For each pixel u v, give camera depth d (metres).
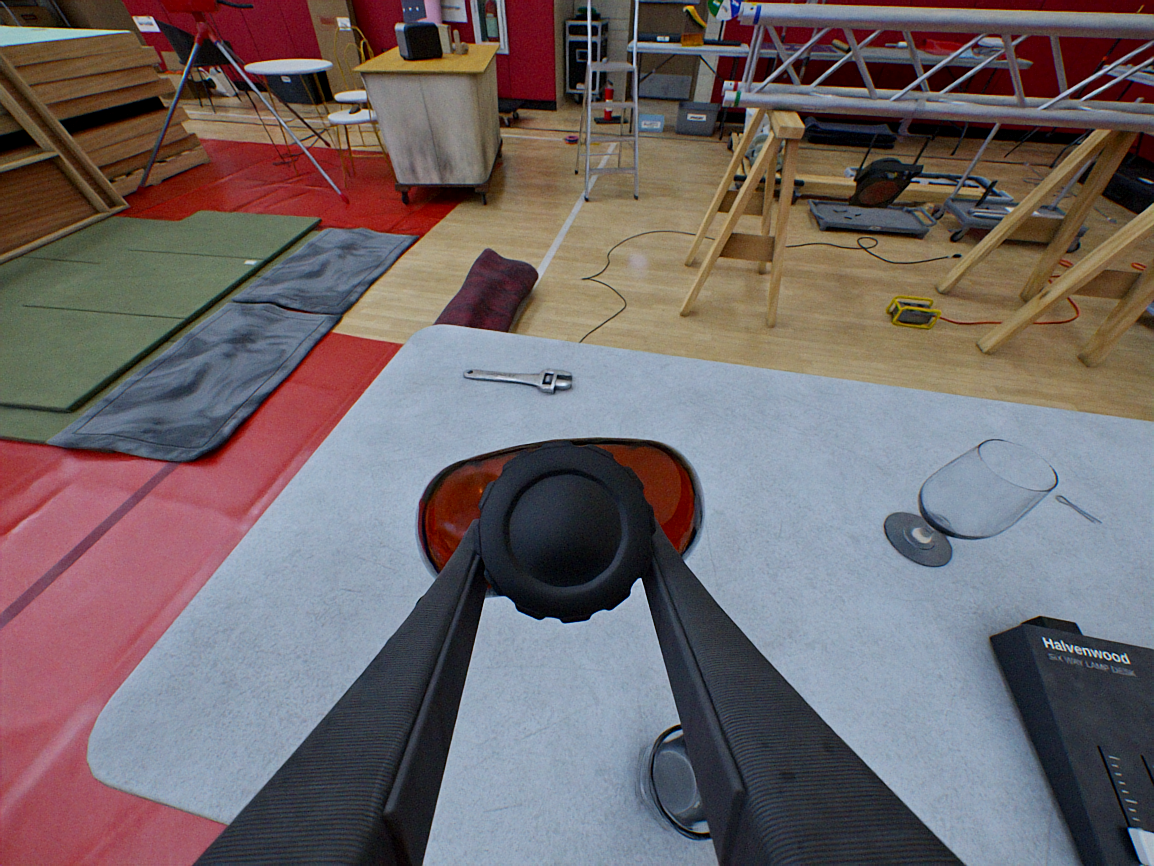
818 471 0.615
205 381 1.799
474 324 1.870
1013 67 1.468
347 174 3.664
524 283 2.186
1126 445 0.658
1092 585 0.505
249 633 0.455
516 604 0.069
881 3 4.156
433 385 0.729
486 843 0.348
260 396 1.744
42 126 2.691
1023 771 0.385
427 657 0.057
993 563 0.522
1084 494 0.594
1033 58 4.216
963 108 1.563
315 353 1.970
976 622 0.474
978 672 0.440
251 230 2.729
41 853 0.856
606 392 0.723
